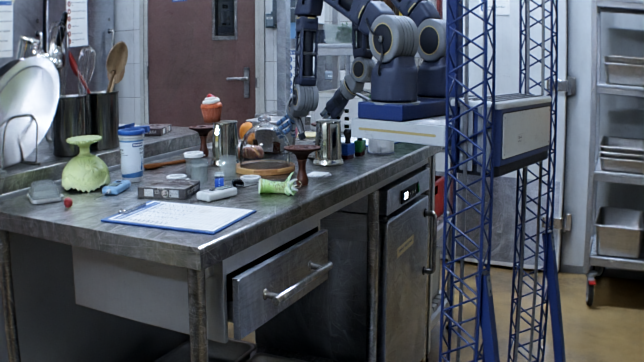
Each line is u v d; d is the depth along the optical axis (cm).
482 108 181.4
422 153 278.8
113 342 237.2
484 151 176.2
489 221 182.9
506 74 443.8
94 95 233.2
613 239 378.3
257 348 272.4
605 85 368.6
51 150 237.9
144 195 189.1
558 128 432.7
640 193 420.1
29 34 416.3
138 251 150.7
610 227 378.0
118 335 239.6
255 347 254.3
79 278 174.5
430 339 325.7
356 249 257.7
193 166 238.3
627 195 424.3
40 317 204.0
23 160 210.1
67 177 196.6
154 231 155.0
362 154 260.0
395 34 200.1
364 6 209.2
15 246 193.5
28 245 198.5
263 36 447.5
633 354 318.1
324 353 269.0
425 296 301.8
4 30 395.6
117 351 239.3
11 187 191.0
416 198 290.3
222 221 161.6
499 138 181.9
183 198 187.0
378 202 244.6
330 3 218.3
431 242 316.8
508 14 437.6
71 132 221.5
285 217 176.2
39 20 423.4
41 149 241.0
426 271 294.8
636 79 363.9
